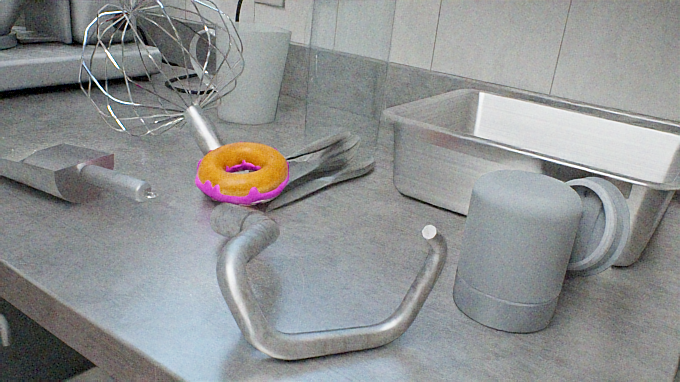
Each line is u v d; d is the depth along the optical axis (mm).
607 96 848
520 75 912
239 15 1090
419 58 1002
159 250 540
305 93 1135
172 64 1322
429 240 398
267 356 415
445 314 488
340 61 1071
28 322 980
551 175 594
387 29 1024
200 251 546
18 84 947
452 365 427
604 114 838
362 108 1069
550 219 436
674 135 738
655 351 469
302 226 617
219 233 558
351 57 1056
